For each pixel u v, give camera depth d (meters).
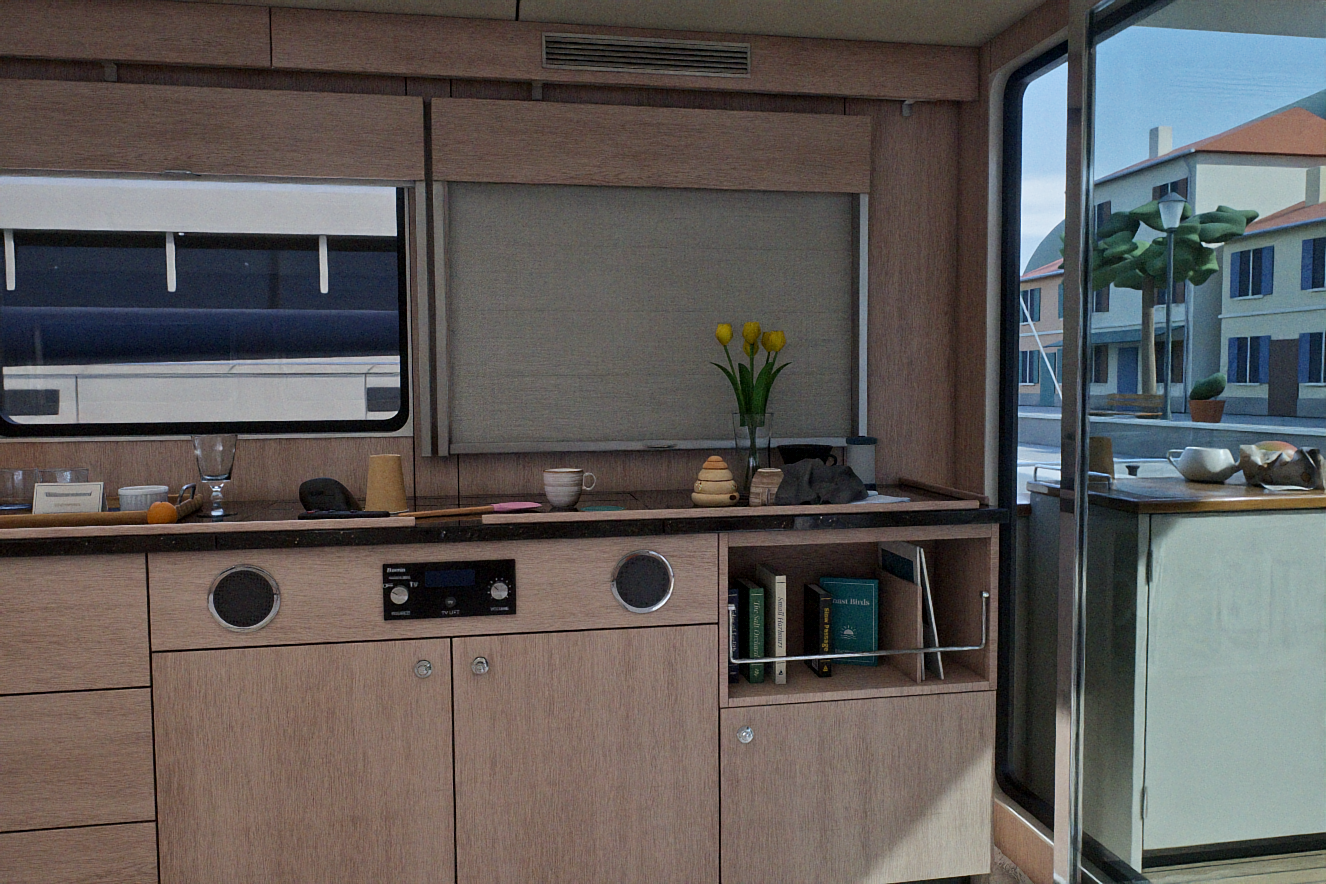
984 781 2.021
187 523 1.715
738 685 1.995
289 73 2.174
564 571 1.842
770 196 2.369
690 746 1.905
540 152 2.218
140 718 1.724
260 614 1.743
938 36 2.266
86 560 1.694
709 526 1.868
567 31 2.168
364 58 2.096
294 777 1.776
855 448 2.254
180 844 1.748
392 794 1.809
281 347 5.597
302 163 2.130
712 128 2.284
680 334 2.345
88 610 1.699
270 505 2.134
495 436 2.280
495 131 2.197
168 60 2.029
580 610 1.851
